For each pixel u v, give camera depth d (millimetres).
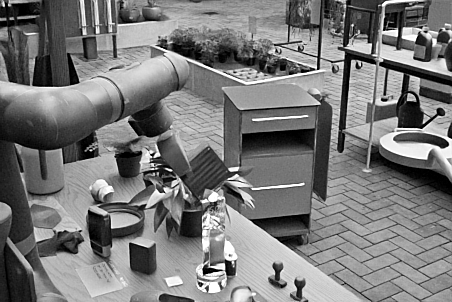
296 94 3456
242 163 3330
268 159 3357
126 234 1873
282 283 1622
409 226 3871
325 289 1620
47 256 1762
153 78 1230
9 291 1012
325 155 3503
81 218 1975
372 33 4800
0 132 1049
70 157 2400
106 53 8315
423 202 4186
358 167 4742
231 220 1969
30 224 1211
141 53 8321
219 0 13020
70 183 2222
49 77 2380
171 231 1736
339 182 4480
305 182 3463
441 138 1482
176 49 7340
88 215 1745
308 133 3454
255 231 1904
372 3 4383
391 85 6920
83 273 1680
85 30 7700
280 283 1622
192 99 6370
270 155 3351
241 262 1738
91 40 7842
